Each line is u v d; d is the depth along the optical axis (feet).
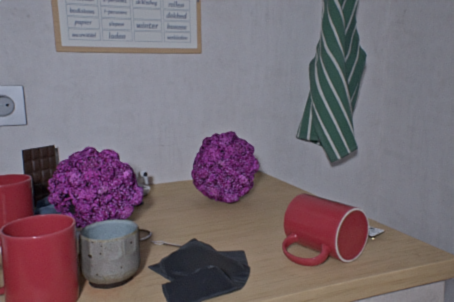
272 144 4.083
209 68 3.722
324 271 2.145
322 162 4.338
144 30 3.443
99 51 3.340
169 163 3.717
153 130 3.617
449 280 4.024
